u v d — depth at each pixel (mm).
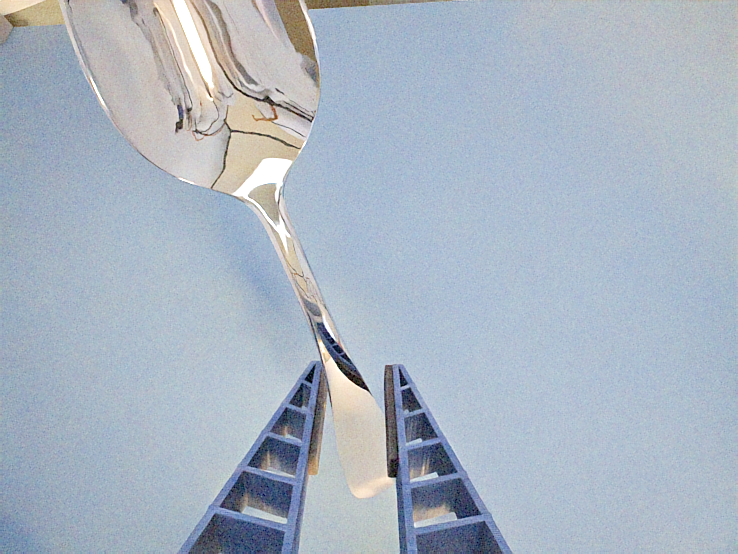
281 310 226
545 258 221
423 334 213
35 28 338
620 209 226
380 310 220
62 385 224
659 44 264
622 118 247
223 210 254
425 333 213
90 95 303
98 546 193
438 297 219
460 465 94
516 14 287
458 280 221
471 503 88
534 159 243
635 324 204
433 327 214
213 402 212
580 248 221
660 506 176
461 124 258
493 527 82
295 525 80
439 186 244
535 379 199
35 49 328
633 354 199
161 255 247
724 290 205
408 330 215
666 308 205
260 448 97
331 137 265
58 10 466
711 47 259
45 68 319
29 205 271
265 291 231
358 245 235
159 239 251
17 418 220
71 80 311
